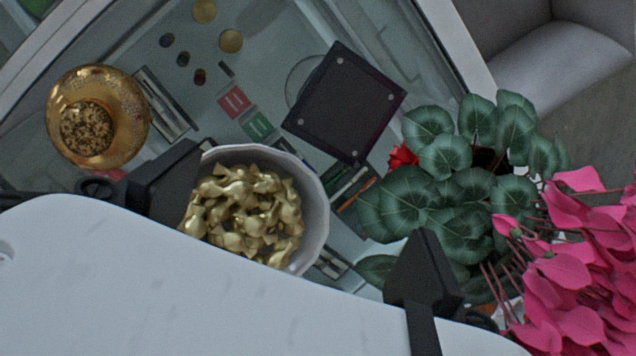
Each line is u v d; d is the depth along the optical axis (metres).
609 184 2.573
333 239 1.010
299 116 0.319
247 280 0.051
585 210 0.274
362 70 0.332
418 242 0.117
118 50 0.634
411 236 0.124
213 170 0.397
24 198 0.063
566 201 0.262
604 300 0.277
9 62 0.302
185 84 0.775
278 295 0.050
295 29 0.844
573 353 0.201
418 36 0.506
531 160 0.341
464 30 0.509
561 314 0.213
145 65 0.674
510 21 1.137
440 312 0.089
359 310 0.054
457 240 0.332
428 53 0.520
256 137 0.800
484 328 0.082
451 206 0.341
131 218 0.052
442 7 0.487
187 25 0.750
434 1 0.481
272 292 0.050
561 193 0.264
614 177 2.585
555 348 0.185
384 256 0.362
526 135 0.365
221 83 0.806
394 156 0.450
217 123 0.821
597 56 1.040
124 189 0.087
